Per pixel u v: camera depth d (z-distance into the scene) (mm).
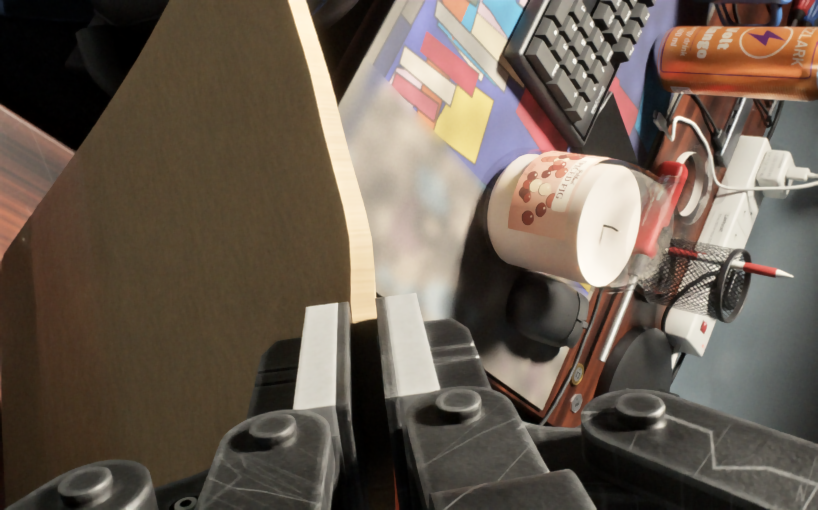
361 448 109
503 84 633
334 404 93
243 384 176
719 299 820
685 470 72
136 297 219
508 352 715
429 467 77
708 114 927
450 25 574
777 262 1015
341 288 145
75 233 254
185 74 200
